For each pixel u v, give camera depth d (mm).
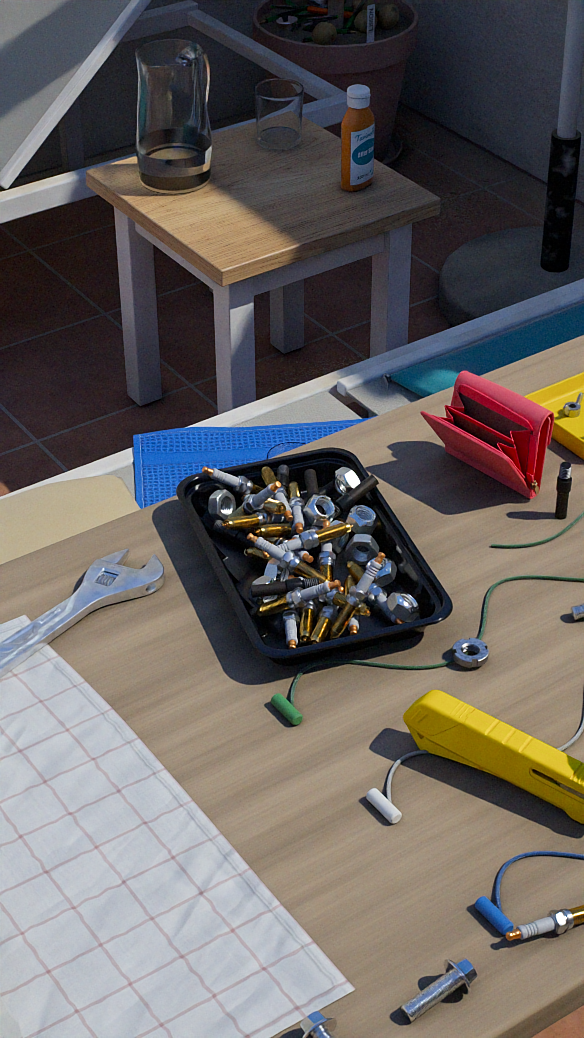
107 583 1430
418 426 1630
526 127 3701
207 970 1132
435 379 2436
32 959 1140
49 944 1149
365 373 2494
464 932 1156
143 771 1275
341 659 1368
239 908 1173
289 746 1296
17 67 3088
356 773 1273
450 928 1159
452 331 2601
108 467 2330
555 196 3155
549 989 1119
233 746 1296
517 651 1378
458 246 3487
